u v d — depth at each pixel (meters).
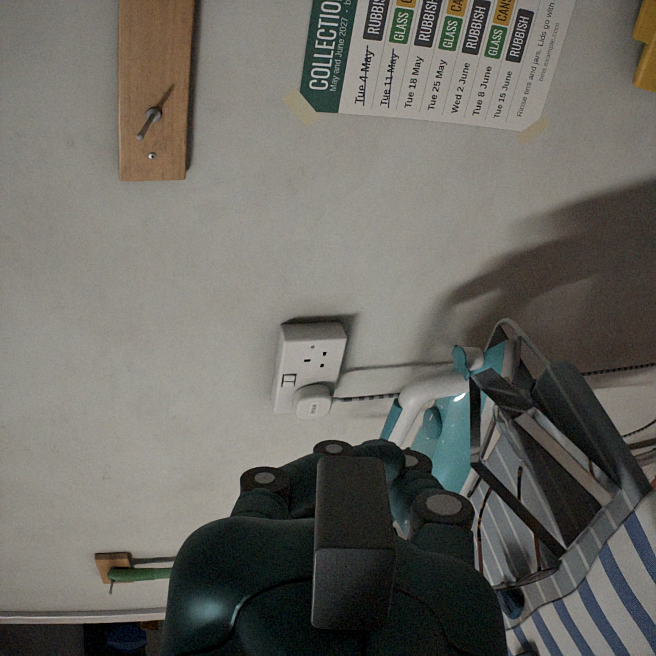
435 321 0.847
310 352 0.782
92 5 0.466
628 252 0.840
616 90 0.639
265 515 0.182
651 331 0.999
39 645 2.025
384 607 0.100
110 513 1.006
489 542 0.765
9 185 0.566
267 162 0.623
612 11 0.564
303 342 0.767
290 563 0.119
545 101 0.635
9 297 0.659
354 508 0.106
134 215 0.629
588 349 0.984
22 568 1.094
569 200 0.746
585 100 0.642
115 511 1.005
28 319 0.687
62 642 2.059
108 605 1.279
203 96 0.556
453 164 0.673
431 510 0.199
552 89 0.625
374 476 0.117
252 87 0.561
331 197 0.671
